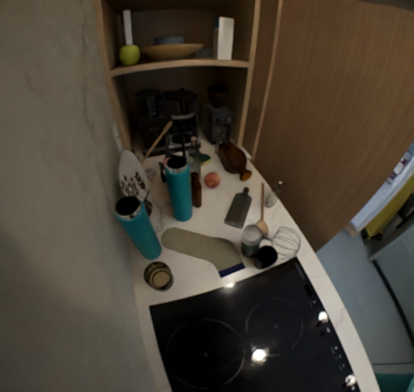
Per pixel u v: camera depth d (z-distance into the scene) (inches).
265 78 24.28
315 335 13.40
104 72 19.69
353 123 14.98
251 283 18.70
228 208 26.76
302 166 25.36
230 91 35.38
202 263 20.65
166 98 30.80
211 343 13.92
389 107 10.01
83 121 13.10
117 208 14.56
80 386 3.38
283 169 29.80
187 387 10.30
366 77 10.93
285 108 24.27
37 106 6.12
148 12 23.89
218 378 11.11
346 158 17.55
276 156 30.43
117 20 22.98
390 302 36.81
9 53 2.84
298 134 23.93
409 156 27.78
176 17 26.63
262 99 27.08
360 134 14.62
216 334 14.63
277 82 23.33
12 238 3.96
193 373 11.49
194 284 18.76
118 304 12.31
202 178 31.31
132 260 20.37
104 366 6.00
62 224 8.10
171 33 29.49
